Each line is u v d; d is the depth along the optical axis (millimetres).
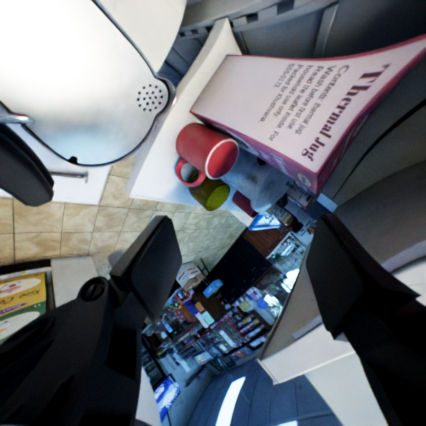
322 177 184
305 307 191
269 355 147
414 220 124
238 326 4421
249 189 423
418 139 214
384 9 142
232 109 224
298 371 127
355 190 535
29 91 72
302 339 128
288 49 199
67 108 83
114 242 1651
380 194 250
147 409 799
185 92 249
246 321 4318
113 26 76
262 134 197
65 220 1102
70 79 77
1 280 899
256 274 4045
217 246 3831
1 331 769
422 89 170
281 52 209
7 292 870
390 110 196
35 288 940
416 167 221
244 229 4355
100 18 73
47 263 1126
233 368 4529
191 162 301
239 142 294
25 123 76
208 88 255
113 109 104
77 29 71
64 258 1274
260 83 197
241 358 4420
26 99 73
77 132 96
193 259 3403
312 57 190
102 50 78
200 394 4292
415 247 93
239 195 593
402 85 172
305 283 305
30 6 65
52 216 999
